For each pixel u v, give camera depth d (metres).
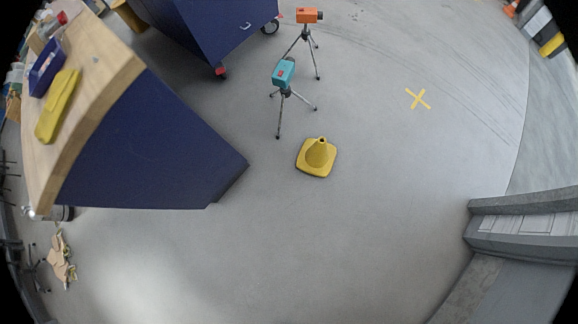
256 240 1.066
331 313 0.971
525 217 0.629
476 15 1.408
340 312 0.970
